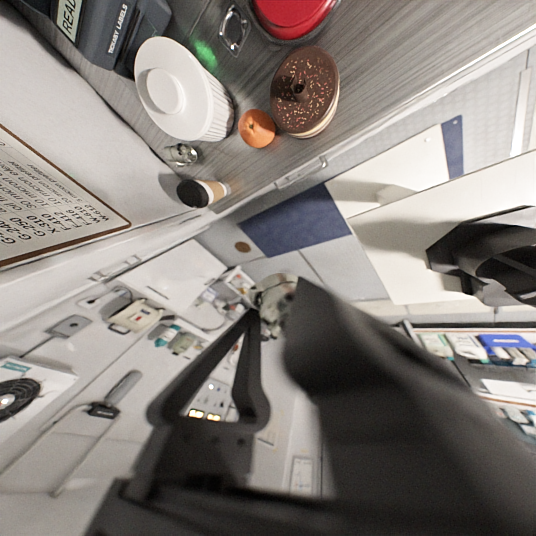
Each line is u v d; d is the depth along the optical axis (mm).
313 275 1699
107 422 1029
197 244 1678
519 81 618
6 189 176
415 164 855
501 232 293
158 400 65
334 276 1633
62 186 212
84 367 1047
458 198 288
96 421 998
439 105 706
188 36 227
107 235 243
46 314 1006
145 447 60
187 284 1439
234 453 62
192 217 386
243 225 1442
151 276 1236
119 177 286
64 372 893
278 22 186
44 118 234
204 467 55
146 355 1294
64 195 211
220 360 84
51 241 188
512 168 245
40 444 849
